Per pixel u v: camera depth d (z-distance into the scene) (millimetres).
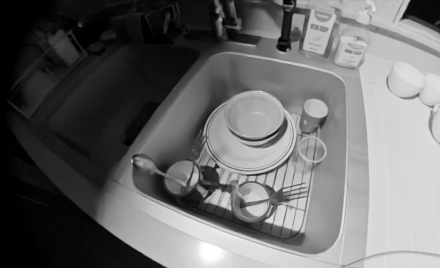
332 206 268
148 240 208
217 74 486
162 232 215
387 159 268
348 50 358
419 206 220
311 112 496
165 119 327
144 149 288
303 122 466
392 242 197
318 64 406
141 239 208
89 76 424
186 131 418
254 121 452
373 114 323
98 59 477
